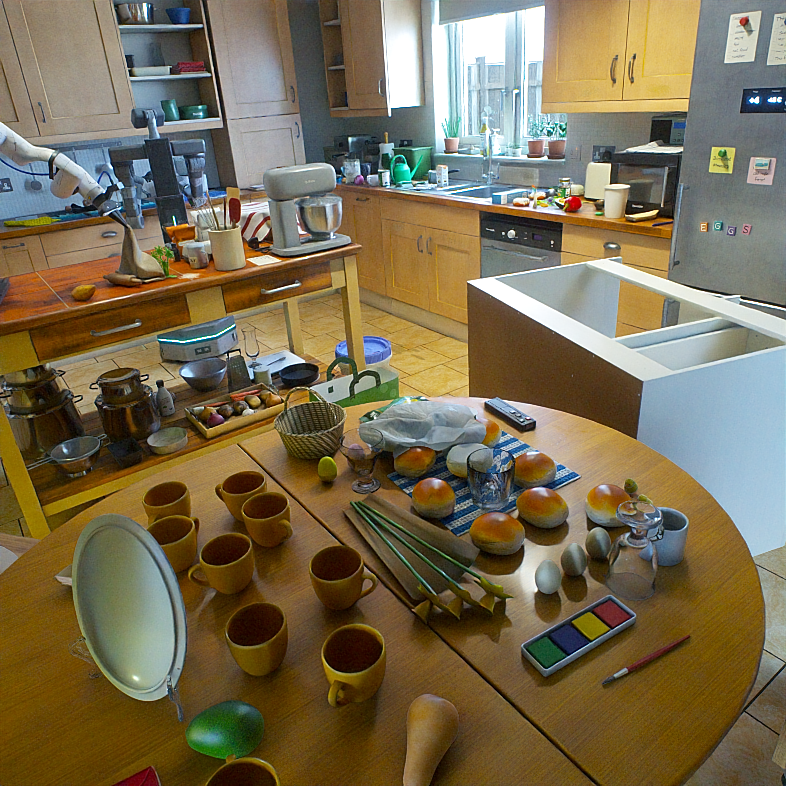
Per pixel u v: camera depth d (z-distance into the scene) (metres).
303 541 1.203
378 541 1.183
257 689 0.907
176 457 2.628
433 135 4.530
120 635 0.907
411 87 4.388
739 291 2.416
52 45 3.767
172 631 0.848
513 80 3.991
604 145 3.439
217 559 1.113
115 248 4.093
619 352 1.680
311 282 2.734
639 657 0.914
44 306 2.220
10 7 3.587
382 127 4.983
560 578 1.024
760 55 2.109
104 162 4.420
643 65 2.790
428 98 4.453
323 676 0.920
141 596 0.877
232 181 4.727
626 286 2.906
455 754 0.799
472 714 0.848
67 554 1.212
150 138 3.676
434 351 3.980
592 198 3.319
